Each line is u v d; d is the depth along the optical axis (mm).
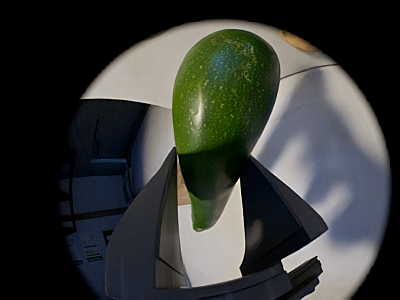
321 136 123
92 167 606
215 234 281
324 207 130
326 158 123
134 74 72
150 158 590
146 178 669
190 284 439
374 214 66
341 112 89
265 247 68
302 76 112
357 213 91
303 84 117
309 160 141
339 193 113
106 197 1564
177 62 83
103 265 1111
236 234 239
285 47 60
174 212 64
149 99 132
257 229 76
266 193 66
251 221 83
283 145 165
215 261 293
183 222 379
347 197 104
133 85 89
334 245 114
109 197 1618
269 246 64
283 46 59
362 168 83
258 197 74
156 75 92
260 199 72
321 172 131
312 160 138
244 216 93
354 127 80
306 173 147
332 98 92
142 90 107
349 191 102
